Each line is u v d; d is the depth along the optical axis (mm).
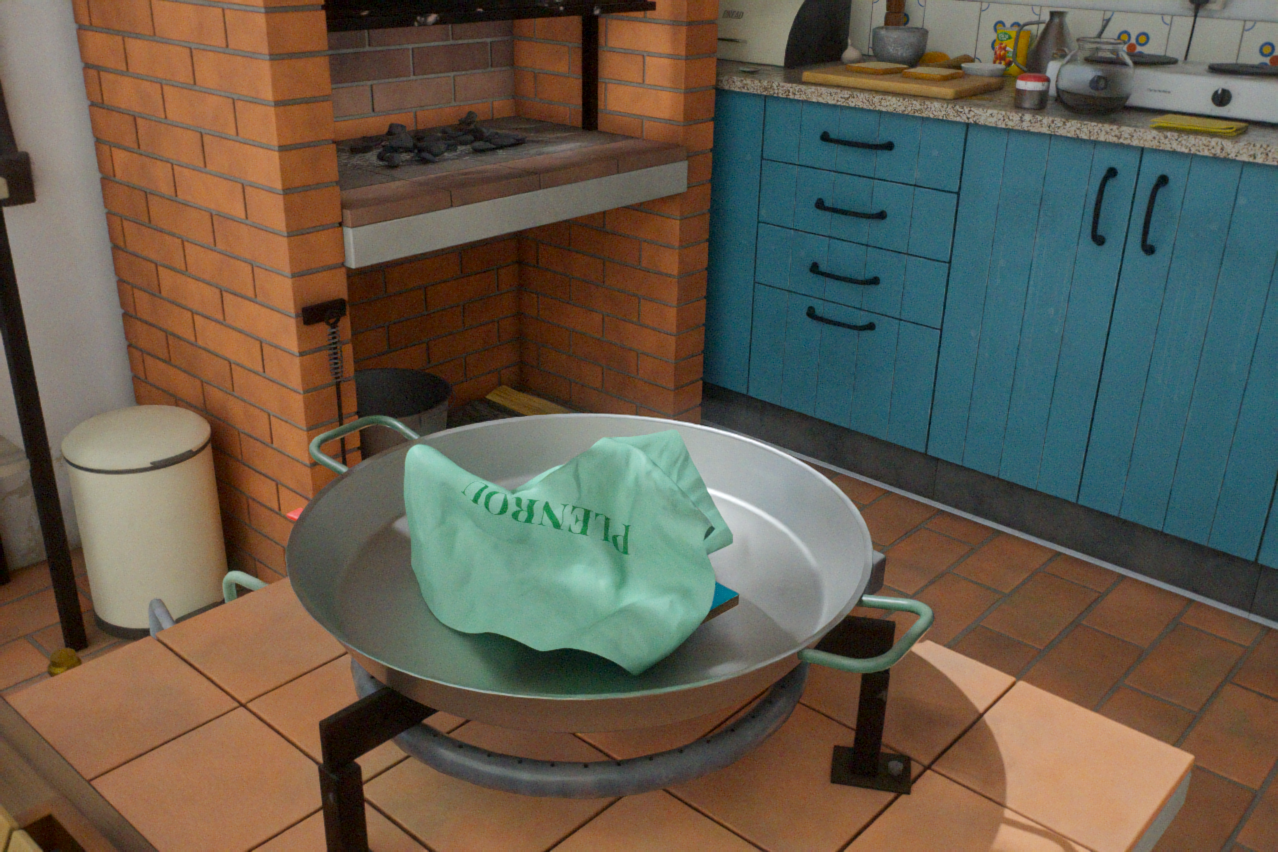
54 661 1239
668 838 852
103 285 2377
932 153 2429
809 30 2839
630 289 2821
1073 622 2315
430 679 710
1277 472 2157
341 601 874
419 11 2108
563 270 2956
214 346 2191
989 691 1022
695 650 827
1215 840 1769
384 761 922
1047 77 2277
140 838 696
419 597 883
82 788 734
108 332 2412
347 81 2534
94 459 2048
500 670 800
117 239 2332
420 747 799
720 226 2851
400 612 863
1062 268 2315
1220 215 2095
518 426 1071
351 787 770
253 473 2231
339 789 763
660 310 2775
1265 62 2489
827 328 2728
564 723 728
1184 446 2255
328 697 995
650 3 2474
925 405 2612
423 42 2651
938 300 2516
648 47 2576
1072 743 960
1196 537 2290
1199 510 2271
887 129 2481
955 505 2711
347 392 2101
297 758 924
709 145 2663
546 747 942
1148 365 2257
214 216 2055
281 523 2214
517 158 2411
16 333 1911
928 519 2697
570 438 1079
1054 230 2304
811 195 2653
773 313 2819
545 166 2343
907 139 2457
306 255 1959
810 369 2794
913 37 2733
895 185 2506
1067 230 2287
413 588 894
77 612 2128
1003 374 2464
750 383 2929
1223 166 2069
